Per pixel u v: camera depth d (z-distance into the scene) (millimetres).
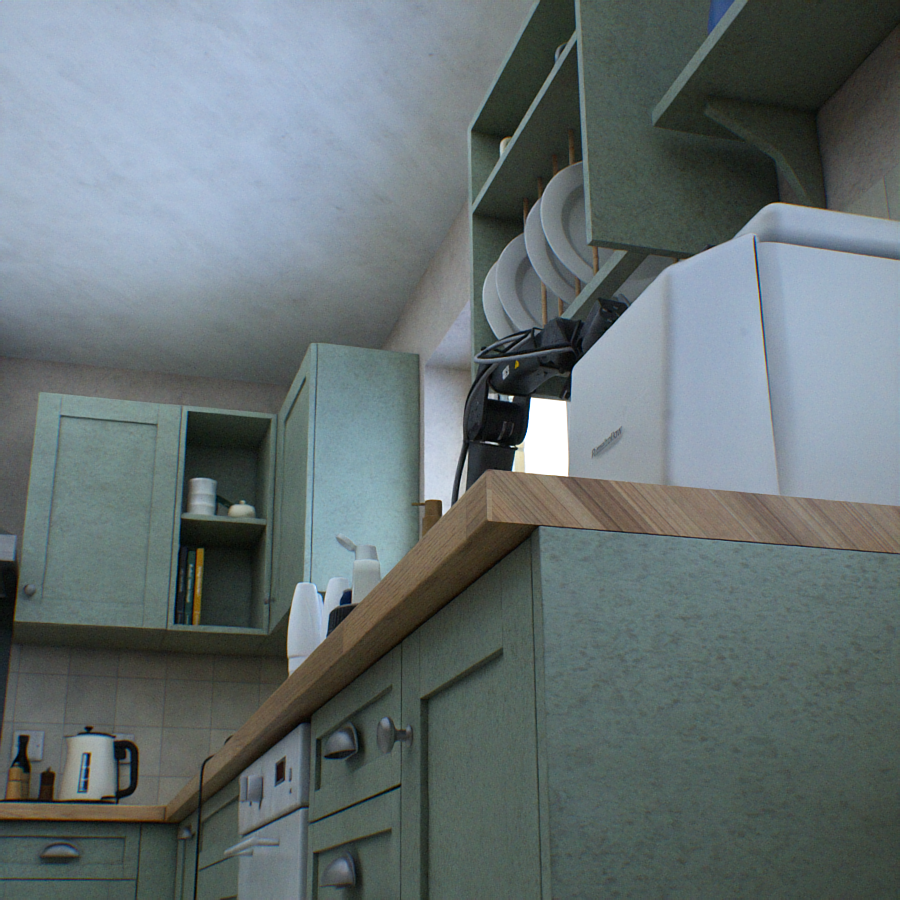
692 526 1012
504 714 1011
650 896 902
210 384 4575
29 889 3350
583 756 923
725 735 959
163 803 4056
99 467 4044
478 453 1974
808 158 1746
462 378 3782
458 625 1153
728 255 1179
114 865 3425
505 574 1039
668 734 947
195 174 3361
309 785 1767
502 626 1035
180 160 3300
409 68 2956
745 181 1843
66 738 3753
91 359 4433
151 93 3037
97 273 3859
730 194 1828
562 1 2053
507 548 1035
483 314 2258
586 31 1855
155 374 4530
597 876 897
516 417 1985
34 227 3606
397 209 3531
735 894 920
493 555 1054
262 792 2057
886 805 976
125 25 2809
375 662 1465
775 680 986
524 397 1999
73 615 3865
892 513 1069
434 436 3694
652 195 1789
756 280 1179
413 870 1221
